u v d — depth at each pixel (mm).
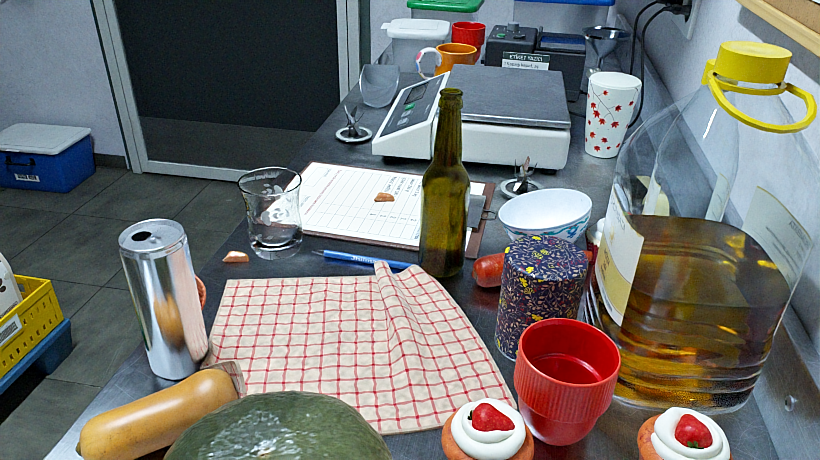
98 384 1801
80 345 1942
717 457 465
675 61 1131
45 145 2718
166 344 572
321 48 2658
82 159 2880
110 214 2655
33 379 1811
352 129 1135
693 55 1020
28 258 2351
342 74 2553
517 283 592
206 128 2815
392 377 609
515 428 484
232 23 2537
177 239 535
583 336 544
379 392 594
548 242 627
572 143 1148
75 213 2655
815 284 553
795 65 641
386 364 625
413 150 1033
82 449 489
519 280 589
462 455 475
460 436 478
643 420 575
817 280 550
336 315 688
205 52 2624
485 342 664
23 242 2447
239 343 648
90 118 2933
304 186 962
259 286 736
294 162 1046
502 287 624
